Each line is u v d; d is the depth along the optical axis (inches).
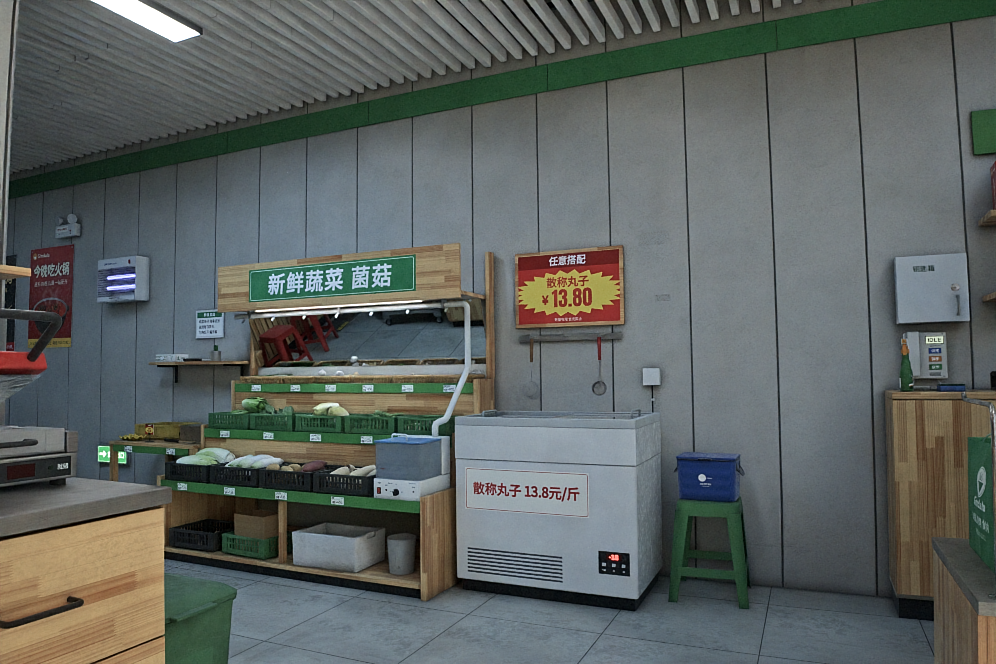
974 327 118.19
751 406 133.07
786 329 131.06
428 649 102.77
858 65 127.61
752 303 133.83
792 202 131.56
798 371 129.85
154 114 185.24
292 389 167.69
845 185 127.80
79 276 217.67
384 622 114.23
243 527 147.82
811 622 110.70
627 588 117.61
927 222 121.90
